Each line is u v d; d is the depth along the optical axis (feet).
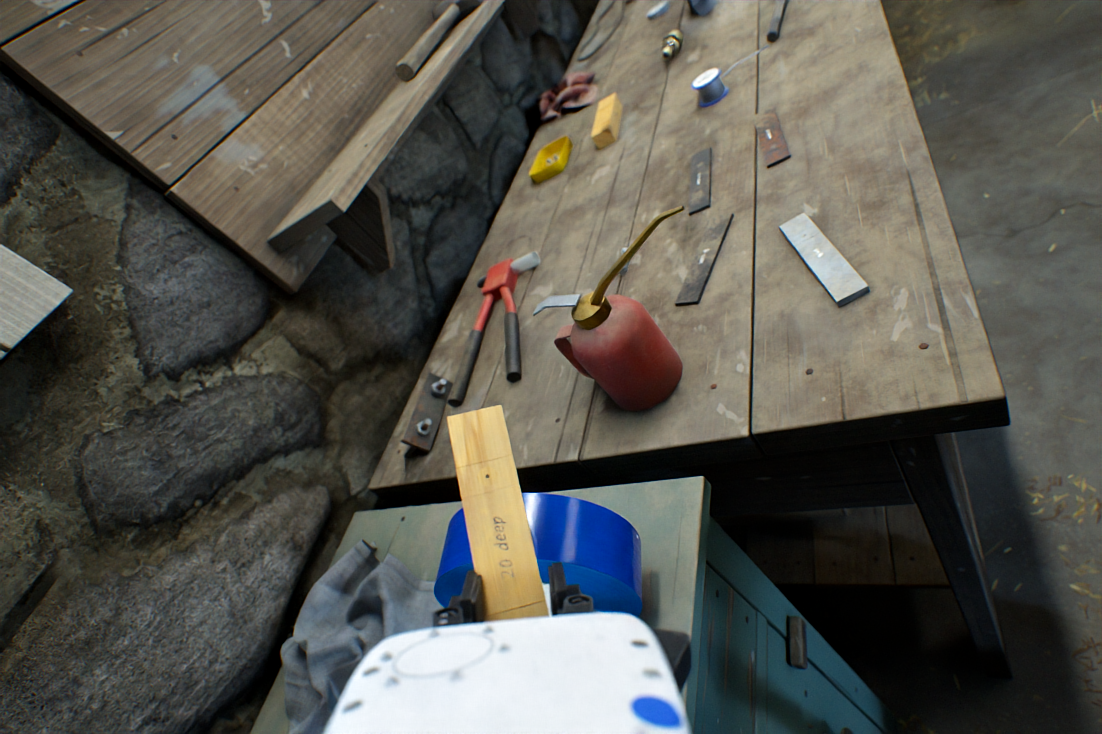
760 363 1.744
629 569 1.267
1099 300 4.152
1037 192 5.019
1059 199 4.851
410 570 2.074
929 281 1.580
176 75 2.238
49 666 1.665
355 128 2.931
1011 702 3.107
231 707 2.072
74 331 1.926
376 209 2.510
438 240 3.406
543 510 1.242
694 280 2.157
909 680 3.419
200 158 2.251
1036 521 3.548
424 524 2.196
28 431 1.784
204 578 2.030
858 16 2.735
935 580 3.098
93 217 2.067
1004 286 4.645
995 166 5.465
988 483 3.829
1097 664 3.006
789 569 3.579
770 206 2.201
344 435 2.650
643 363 1.766
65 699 1.669
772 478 1.979
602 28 5.381
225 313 2.306
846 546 3.470
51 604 1.739
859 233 1.845
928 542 3.231
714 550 1.683
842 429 1.501
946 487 1.797
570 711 0.453
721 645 1.589
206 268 2.278
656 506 1.635
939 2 7.768
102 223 2.079
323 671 1.858
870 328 1.595
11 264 1.723
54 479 1.819
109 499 1.887
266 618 2.168
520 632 0.614
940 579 3.088
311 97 2.745
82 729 1.685
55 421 1.858
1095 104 5.246
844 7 2.874
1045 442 3.787
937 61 6.986
